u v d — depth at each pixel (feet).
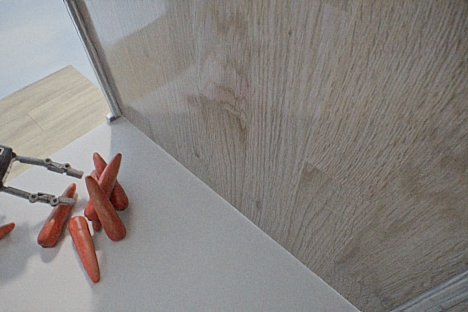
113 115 2.944
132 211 2.387
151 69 1.962
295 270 2.106
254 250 2.192
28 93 7.274
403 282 1.453
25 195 2.135
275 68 1.202
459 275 1.149
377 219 1.315
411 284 1.419
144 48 1.858
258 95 1.373
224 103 1.606
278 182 1.704
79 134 6.474
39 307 1.976
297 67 1.122
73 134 6.476
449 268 1.193
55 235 2.177
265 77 1.272
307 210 1.667
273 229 2.128
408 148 1.002
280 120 1.371
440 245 1.155
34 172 2.617
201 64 1.539
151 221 2.334
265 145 1.574
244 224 2.314
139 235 2.267
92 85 7.435
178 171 2.613
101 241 2.241
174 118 2.172
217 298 2.001
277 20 1.060
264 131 1.507
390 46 0.849
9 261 2.157
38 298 2.009
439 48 0.769
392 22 0.809
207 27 1.338
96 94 7.236
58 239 2.253
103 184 2.226
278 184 1.717
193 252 2.187
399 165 1.067
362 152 1.149
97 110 6.909
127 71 2.256
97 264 2.077
